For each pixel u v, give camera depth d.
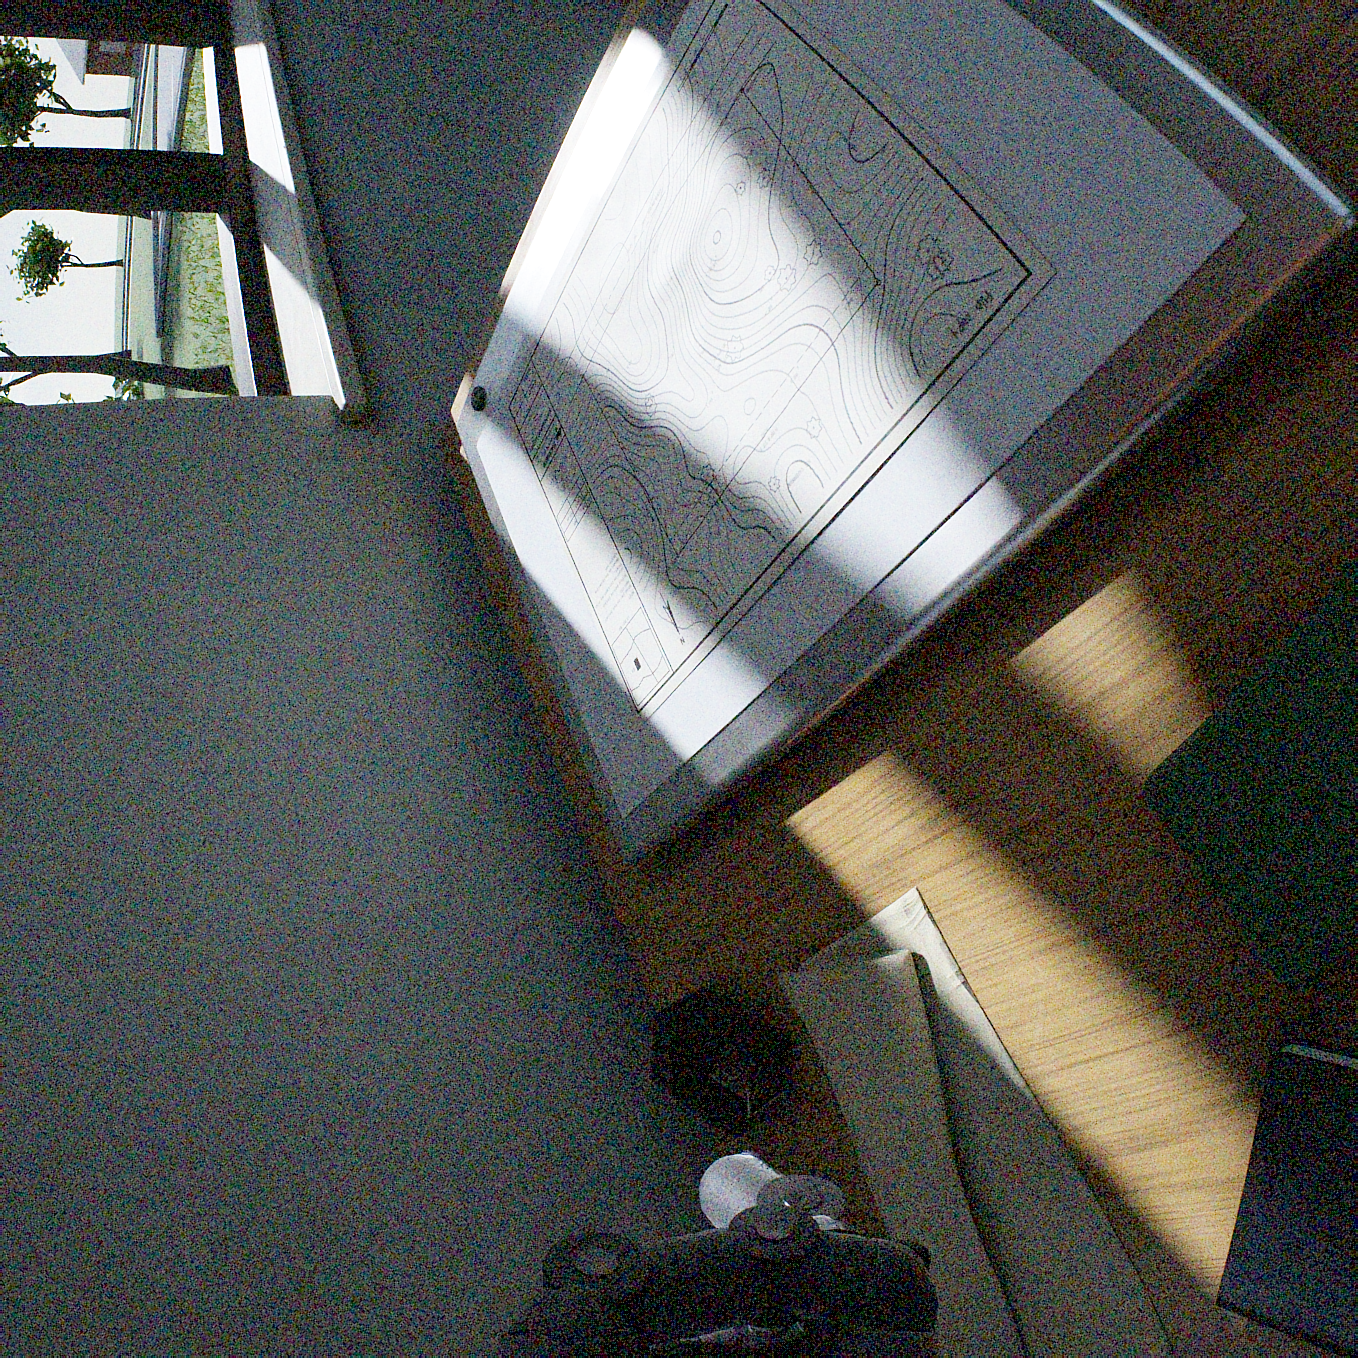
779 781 0.374
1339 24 0.153
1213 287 0.183
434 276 0.797
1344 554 0.182
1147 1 0.193
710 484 0.352
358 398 0.634
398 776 0.516
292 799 0.475
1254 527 0.202
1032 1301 0.275
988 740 0.283
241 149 0.974
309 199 0.741
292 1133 0.377
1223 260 0.179
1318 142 0.167
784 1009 0.387
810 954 0.369
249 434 0.597
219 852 0.438
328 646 0.539
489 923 0.492
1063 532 0.251
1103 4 0.187
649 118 0.354
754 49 0.296
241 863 0.441
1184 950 0.228
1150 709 0.233
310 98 0.888
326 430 0.633
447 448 0.634
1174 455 0.218
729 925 0.415
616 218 0.384
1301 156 0.159
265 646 0.518
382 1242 0.366
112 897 0.396
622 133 0.373
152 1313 0.296
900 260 0.260
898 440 0.272
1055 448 0.228
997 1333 0.280
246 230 0.894
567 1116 0.448
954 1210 0.289
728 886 0.412
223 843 0.442
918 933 0.315
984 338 0.240
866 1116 0.326
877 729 0.324
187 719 0.468
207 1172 0.347
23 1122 0.315
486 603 0.617
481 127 1.019
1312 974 0.171
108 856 0.406
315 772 0.491
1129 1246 0.241
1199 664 0.219
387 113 0.940
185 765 0.454
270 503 0.575
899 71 0.246
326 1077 0.401
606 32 1.479
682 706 0.388
